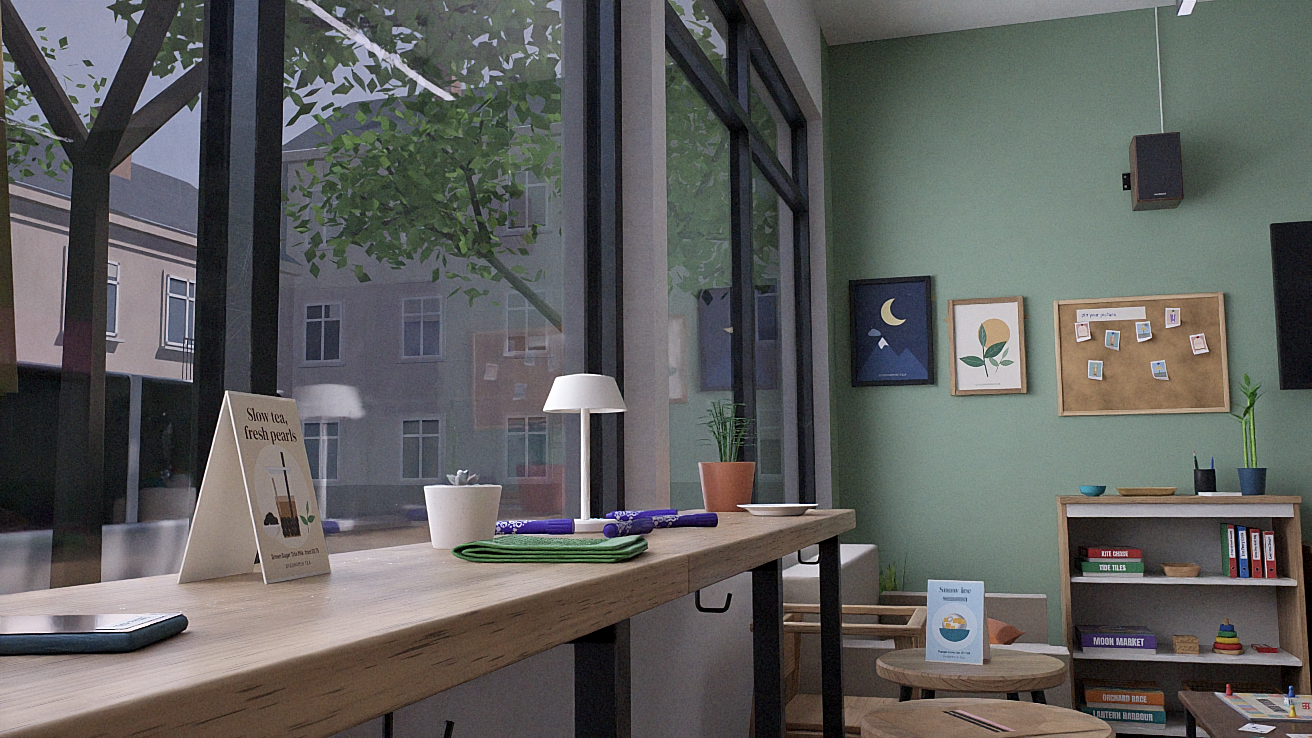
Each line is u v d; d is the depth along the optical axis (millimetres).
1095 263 4626
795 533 1666
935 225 4827
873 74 4963
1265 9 4527
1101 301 4588
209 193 1163
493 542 1031
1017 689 1856
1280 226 4372
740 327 3529
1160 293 4545
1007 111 4782
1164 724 4102
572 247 2333
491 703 1482
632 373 2271
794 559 3720
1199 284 4506
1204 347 4462
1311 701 3052
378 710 539
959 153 4825
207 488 834
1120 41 4676
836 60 5016
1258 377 4415
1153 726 4113
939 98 4870
